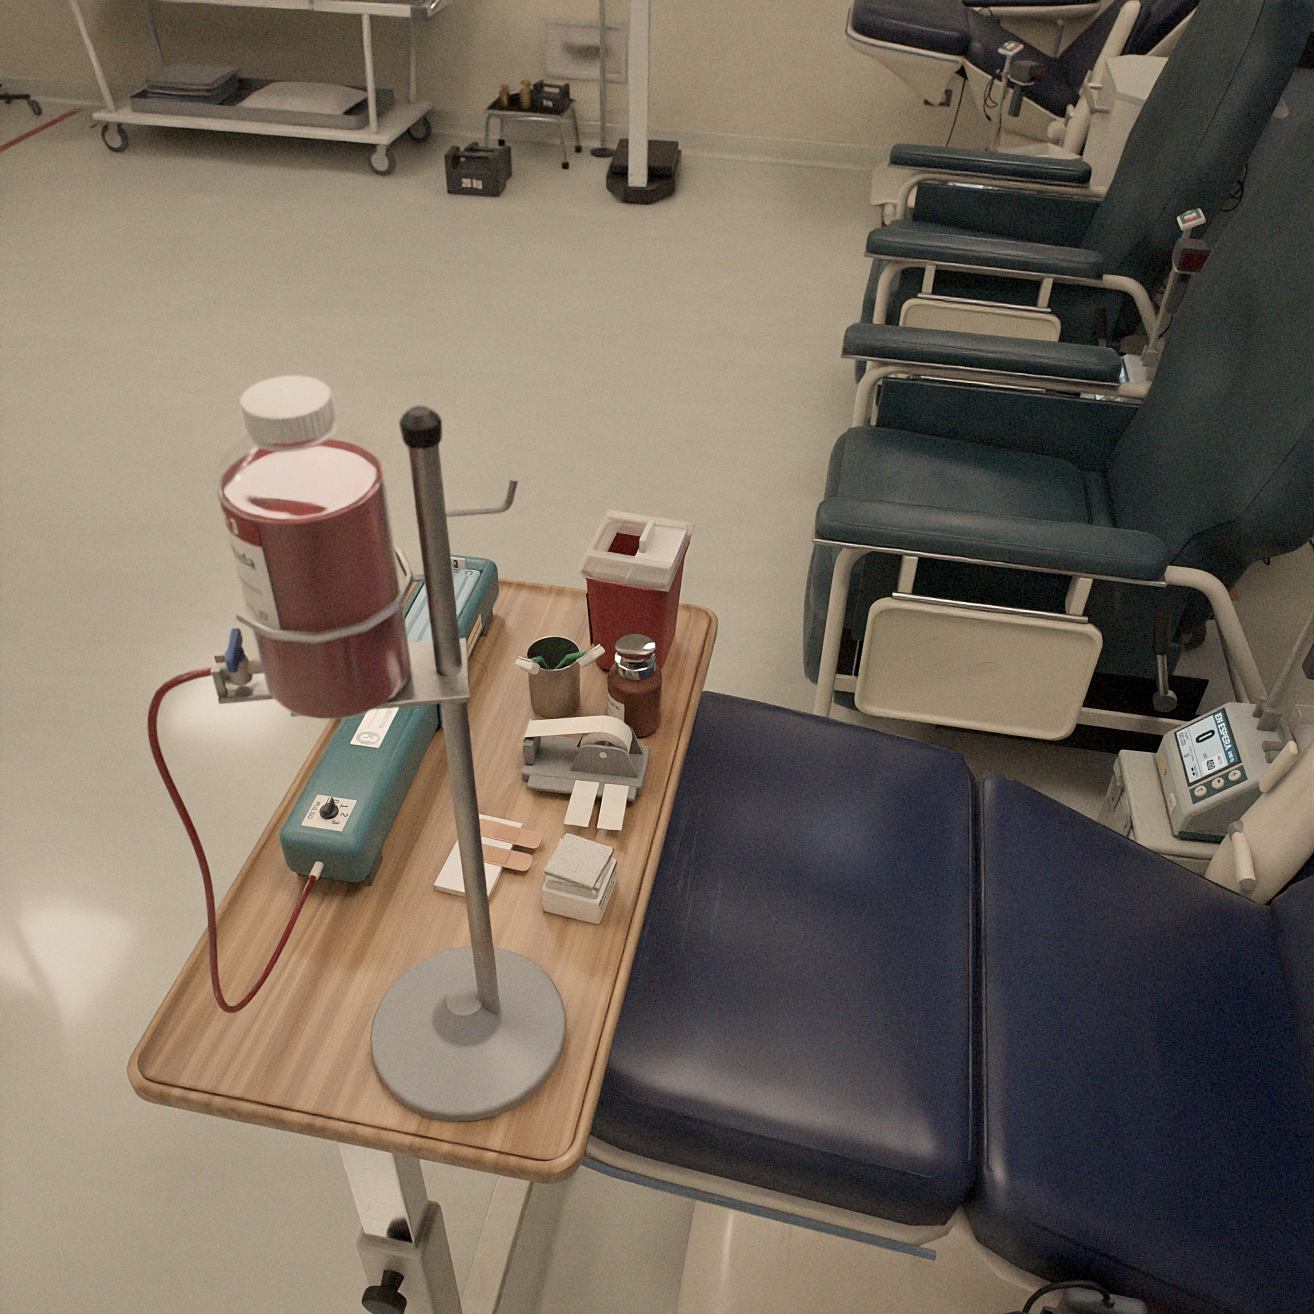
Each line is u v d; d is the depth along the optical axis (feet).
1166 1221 3.777
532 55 18.063
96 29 19.044
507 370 12.873
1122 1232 3.680
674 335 13.624
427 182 17.271
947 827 4.579
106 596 9.710
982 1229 3.635
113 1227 5.871
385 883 3.879
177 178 17.181
